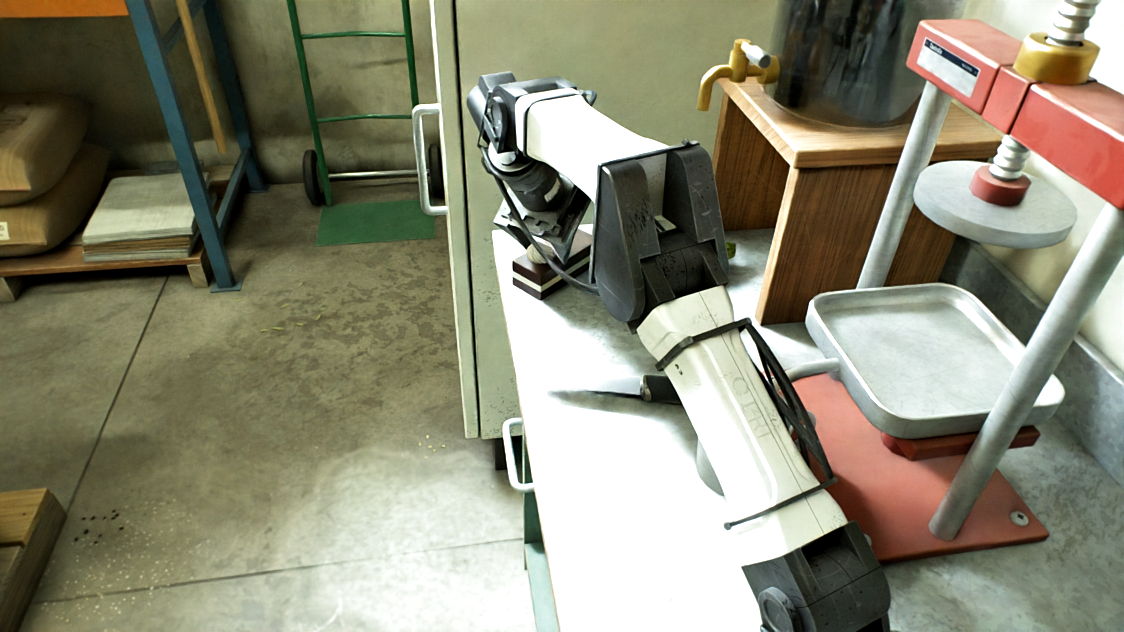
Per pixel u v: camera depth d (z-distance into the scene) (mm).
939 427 613
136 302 2276
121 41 2477
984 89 548
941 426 612
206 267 2338
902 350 694
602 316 936
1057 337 526
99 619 1478
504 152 759
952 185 592
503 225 908
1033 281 857
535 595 1440
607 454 757
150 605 1504
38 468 1767
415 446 1857
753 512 517
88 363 2057
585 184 627
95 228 2213
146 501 1702
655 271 559
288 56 2598
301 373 2052
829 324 722
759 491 511
